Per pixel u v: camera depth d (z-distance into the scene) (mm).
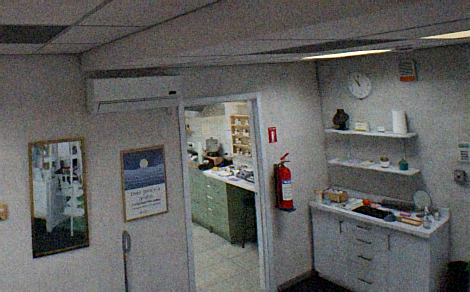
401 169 2755
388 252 2554
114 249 2539
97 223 2527
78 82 2671
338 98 3521
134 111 2812
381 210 2835
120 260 2540
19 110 2460
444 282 2302
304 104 3612
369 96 3202
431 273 2222
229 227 4214
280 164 3200
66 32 1636
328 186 3562
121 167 2670
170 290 2649
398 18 810
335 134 3534
